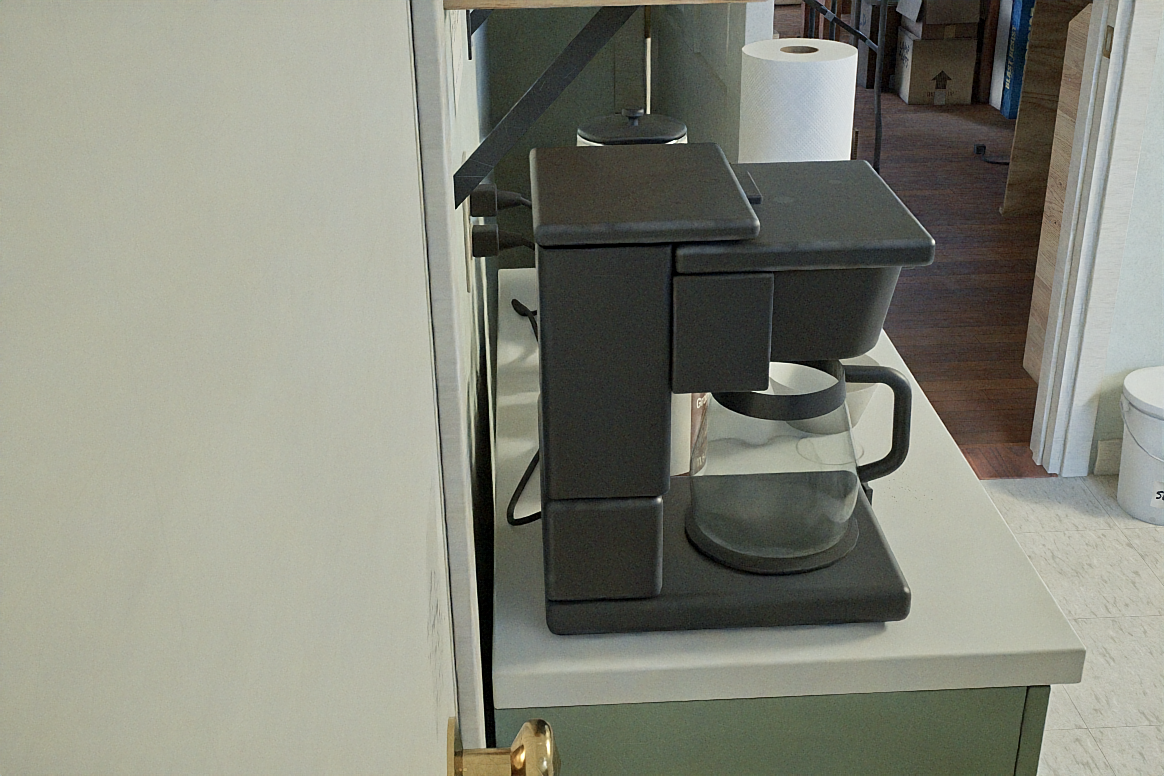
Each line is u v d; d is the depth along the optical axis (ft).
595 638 3.298
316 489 1.132
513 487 3.970
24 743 0.473
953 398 11.126
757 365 2.982
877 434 4.232
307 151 1.147
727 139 6.047
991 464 10.088
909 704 3.277
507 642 3.289
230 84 0.850
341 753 1.220
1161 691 7.703
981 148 17.450
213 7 0.810
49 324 0.513
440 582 2.562
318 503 1.140
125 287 0.612
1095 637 8.170
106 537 0.572
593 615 3.243
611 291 2.898
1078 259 9.275
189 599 0.705
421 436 2.238
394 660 1.696
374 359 1.593
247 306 0.878
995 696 3.280
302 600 1.045
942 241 14.550
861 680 3.236
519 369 4.711
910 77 19.717
